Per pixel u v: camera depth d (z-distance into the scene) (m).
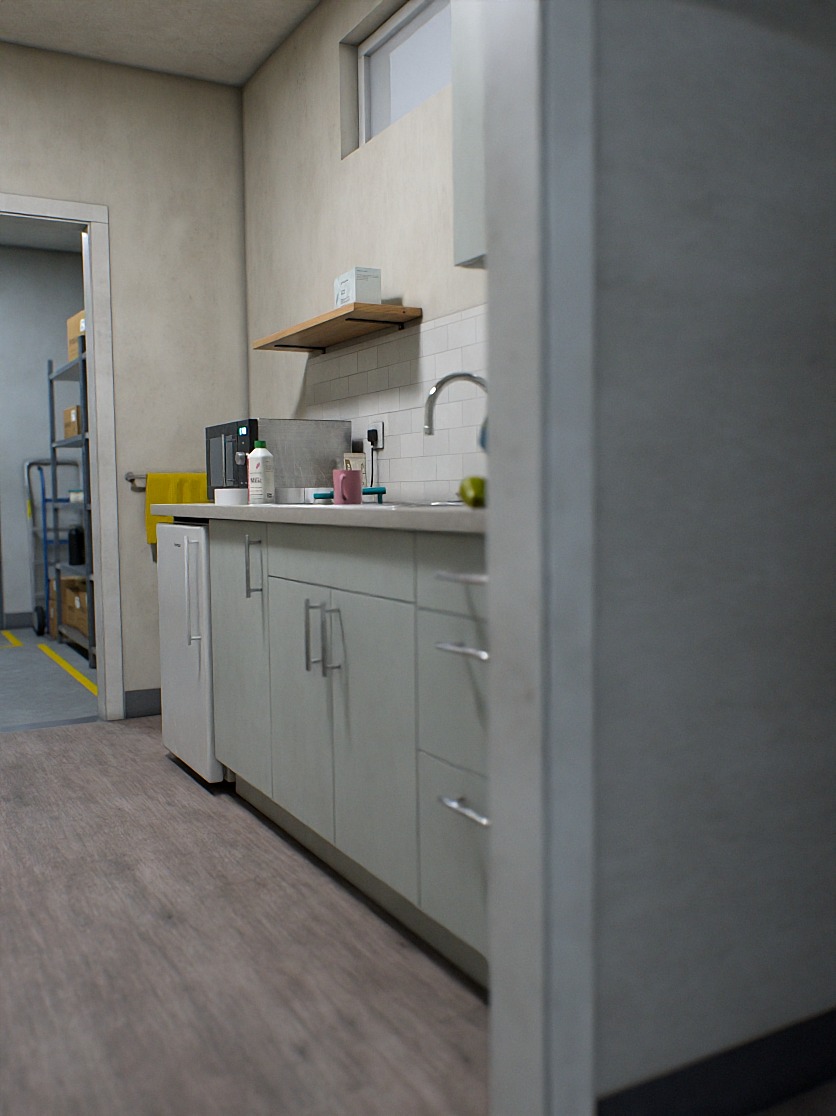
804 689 1.511
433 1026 1.756
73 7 3.584
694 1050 1.439
